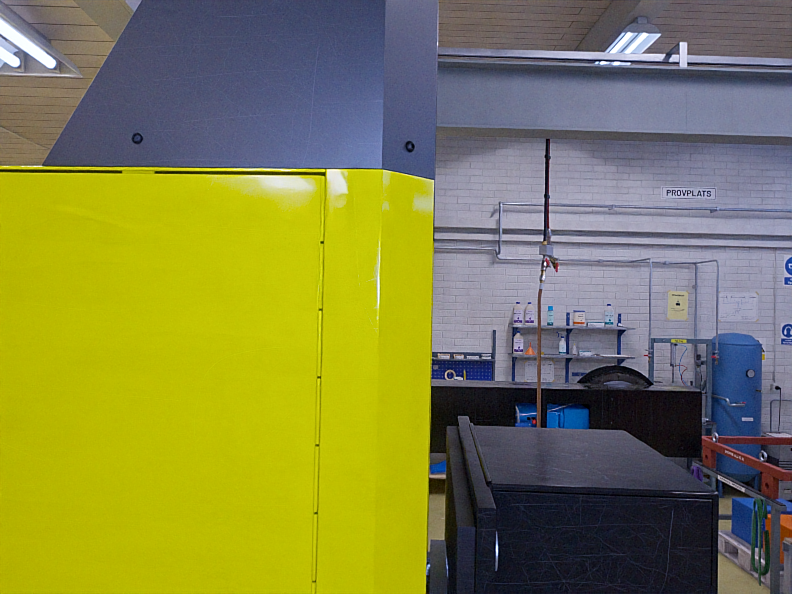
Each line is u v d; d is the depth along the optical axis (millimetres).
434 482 6555
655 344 6683
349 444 556
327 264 560
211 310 565
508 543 725
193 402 564
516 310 6485
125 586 565
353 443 555
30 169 578
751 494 4259
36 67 1886
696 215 6718
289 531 557
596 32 4696
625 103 2588
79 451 570
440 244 6636
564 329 6658
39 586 570
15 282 576
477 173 6659
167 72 571
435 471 6129
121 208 571
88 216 573
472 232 6647
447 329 6624
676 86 2595
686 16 4606
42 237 575
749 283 6722
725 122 2598
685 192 6715
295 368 560
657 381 6210
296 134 563
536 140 6682
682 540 714
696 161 6727
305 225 561
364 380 556
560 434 1019
